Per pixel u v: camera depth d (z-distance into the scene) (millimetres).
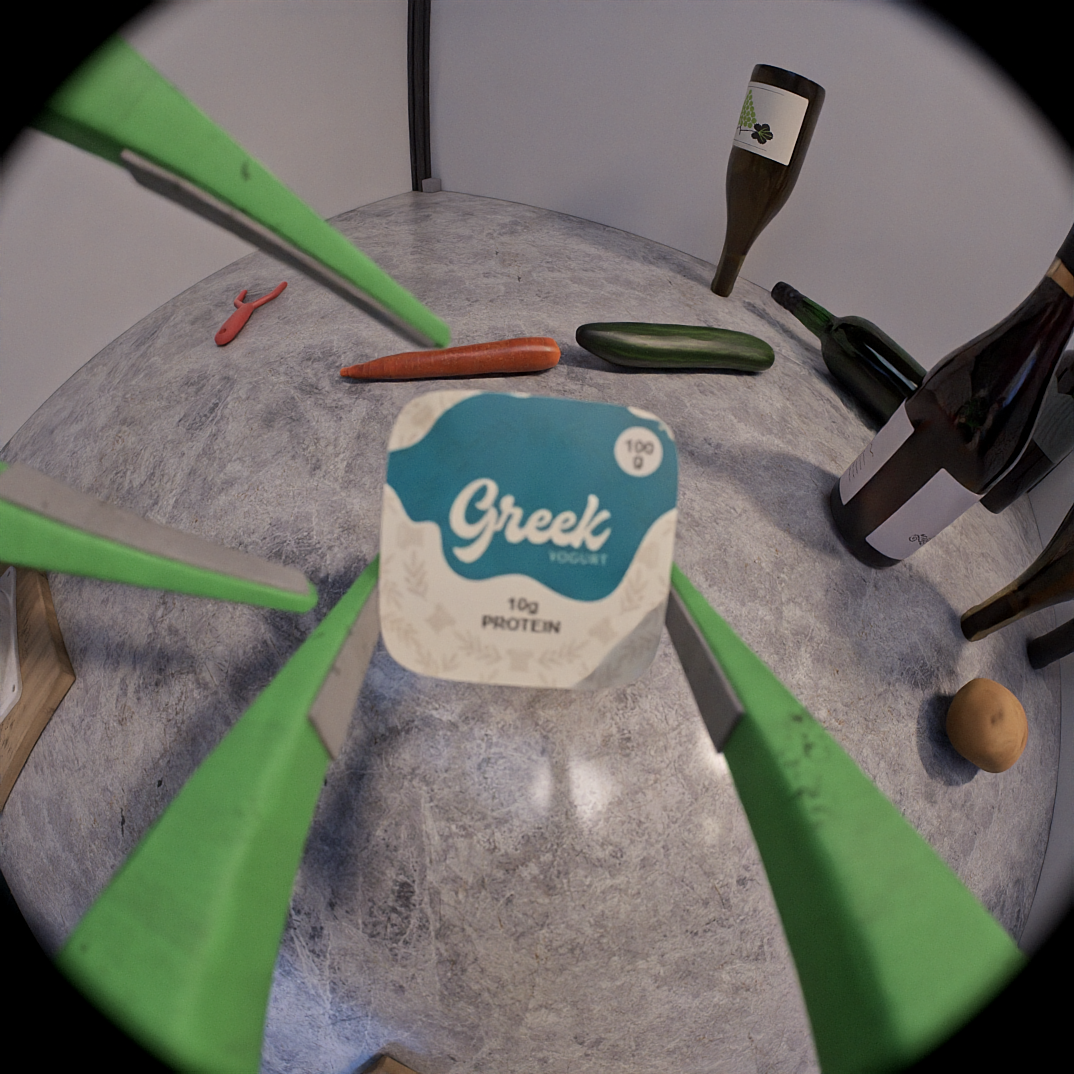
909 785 157
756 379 344
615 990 108
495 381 303
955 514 173
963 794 147
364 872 133
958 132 152
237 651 179
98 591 179
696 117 349
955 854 124
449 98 472
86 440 248
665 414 299
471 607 86
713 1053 79
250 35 190
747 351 316
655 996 105
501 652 87
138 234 292
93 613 170
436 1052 81
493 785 162
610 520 86
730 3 185
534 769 167
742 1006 96
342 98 388
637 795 163
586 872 142
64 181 143
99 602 175
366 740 166
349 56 329
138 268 323
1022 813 125
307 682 57
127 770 129
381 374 285
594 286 410
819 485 278
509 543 85
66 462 232
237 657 177
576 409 84
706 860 145
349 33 290
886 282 363
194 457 245
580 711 183
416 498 84
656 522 87
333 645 66
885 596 229
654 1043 88
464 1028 92
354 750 163
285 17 198
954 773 157
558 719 181
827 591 228
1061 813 102
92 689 146
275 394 284
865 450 229
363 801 151
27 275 171
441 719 176
